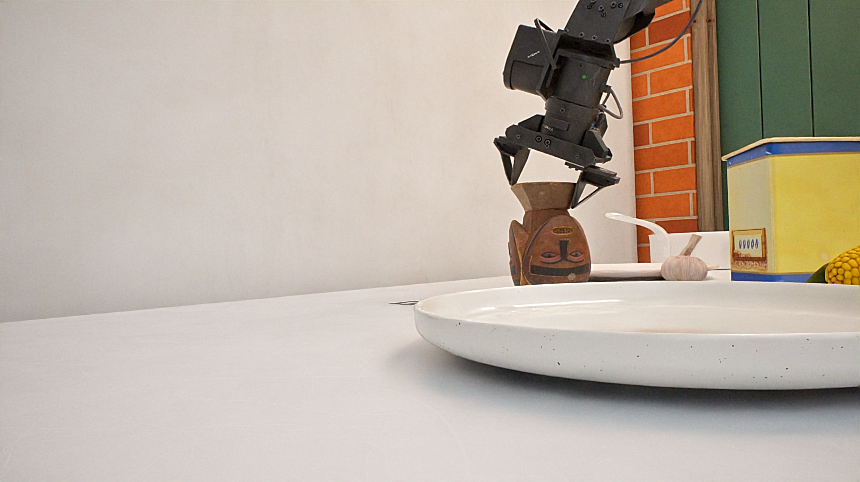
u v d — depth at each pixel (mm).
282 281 870
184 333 428
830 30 1410
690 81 1592
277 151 870
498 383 237
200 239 783
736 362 174
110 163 706
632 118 1719
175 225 760
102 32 704
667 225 1647
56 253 663
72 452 168
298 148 896
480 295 403
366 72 998
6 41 636
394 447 163
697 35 1586
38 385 262
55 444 176
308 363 294
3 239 629
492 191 1235
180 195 765
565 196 673
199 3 791
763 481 132
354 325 443
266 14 864
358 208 977
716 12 1604
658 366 182
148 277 734
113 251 706
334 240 940
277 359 308
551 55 631
